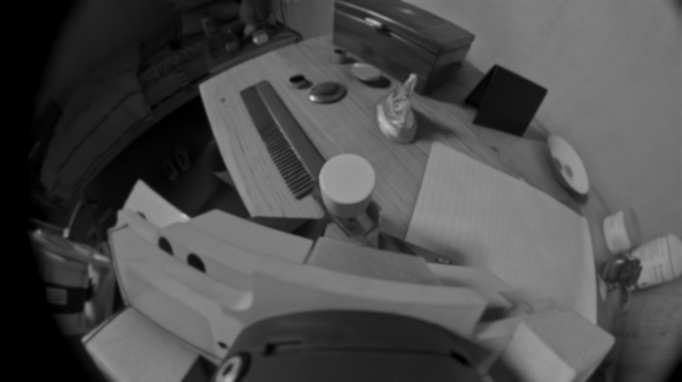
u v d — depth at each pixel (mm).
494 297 51
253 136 179
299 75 225
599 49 155
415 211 167
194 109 1186
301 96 216
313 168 170
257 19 874
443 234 159
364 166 87
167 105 779
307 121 199
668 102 85
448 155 208
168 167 915
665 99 89
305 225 101
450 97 264
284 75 232
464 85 291
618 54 132
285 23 822
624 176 202
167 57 644
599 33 141
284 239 61
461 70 254
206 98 194
